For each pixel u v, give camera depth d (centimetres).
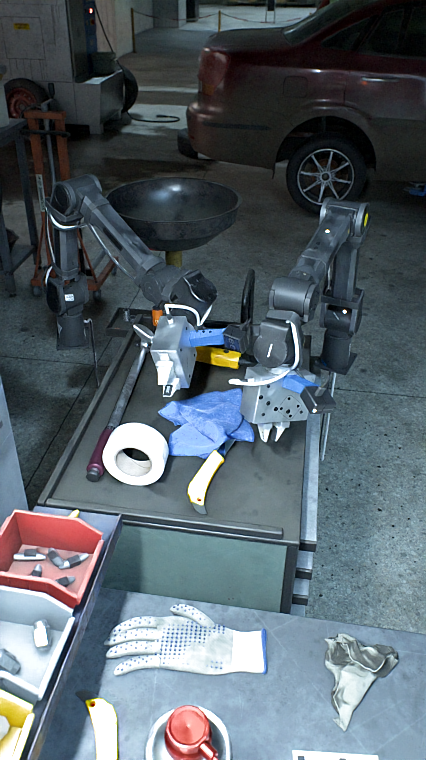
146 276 124.9
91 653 98.5
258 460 123.6
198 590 118.0
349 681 93.5
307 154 464.9
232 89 450.3
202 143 480.2
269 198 528.5
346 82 434.1
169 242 175.1
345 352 147.8
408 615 197.3
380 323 352.4
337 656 97.7
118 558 116.5
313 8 2304.6
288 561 109.5
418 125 438.9
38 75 676.1
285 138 492.7
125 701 92.3
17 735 68.1
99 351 324.7
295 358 103.5
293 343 103.8
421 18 880.7
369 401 291.1
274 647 99.7
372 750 87.0
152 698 92.7
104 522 94.4
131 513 109.2
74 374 306.9
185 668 95.3
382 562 214.3
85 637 100.8
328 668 95.9
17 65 673.9
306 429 132.4
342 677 94.3
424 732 89.1
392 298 378.0
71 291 151.0
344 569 211.7
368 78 427.8
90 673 95.8
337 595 203.1
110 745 85.5
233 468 121.6
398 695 93.5
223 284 391.4
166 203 202.8
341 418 280.2
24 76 679.0
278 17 1975.2
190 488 115.2
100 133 702.9
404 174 462.9
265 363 103.1
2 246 355.9
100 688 93.9
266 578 113.1
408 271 410.3
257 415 109.5
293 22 1841.5
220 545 110.3
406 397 294.0
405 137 446.0
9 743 67.4
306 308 103.9
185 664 95.5
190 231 172.3
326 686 94.5
